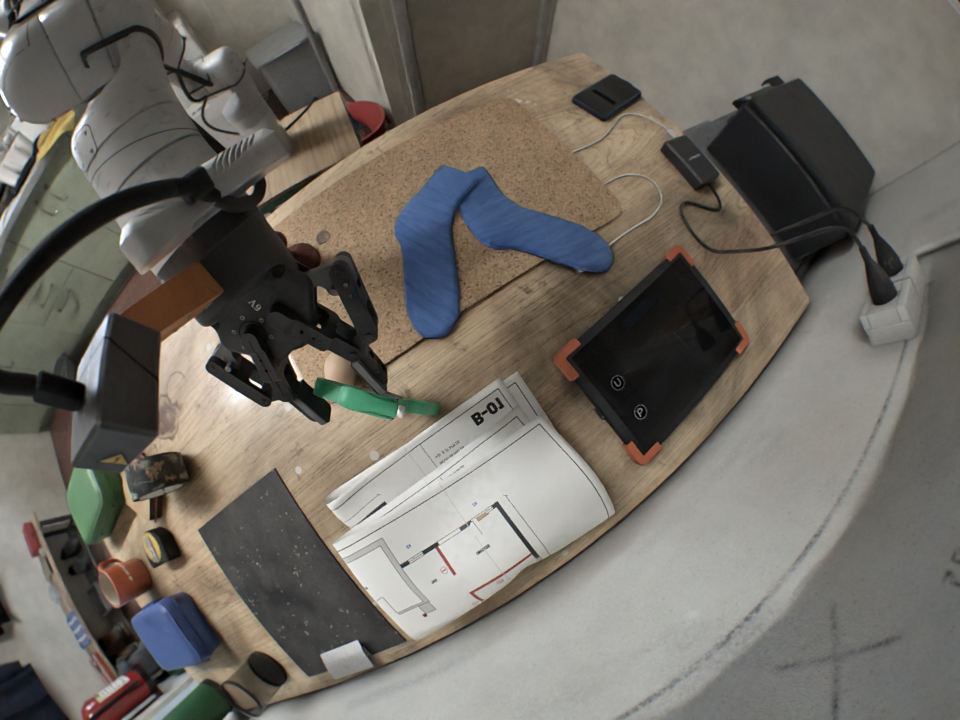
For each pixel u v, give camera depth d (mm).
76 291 905
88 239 809
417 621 308
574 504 334
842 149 351
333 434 404
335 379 365
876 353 209
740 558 205
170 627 299
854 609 83
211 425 405
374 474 375
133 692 460
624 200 432
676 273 405
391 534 324
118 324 65
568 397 407
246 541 386
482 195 418
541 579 386
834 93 349
